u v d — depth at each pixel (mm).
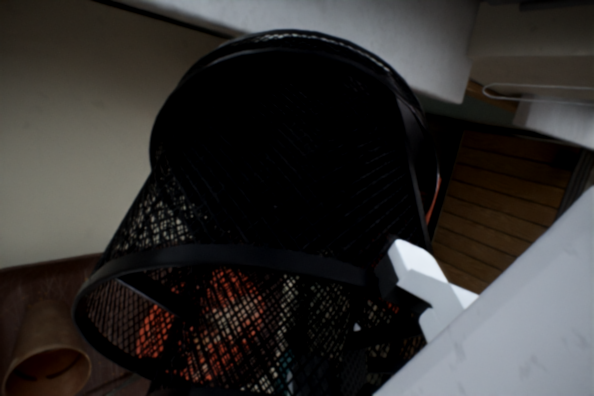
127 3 253
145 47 413
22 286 409
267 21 306
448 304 83
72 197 416
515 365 55
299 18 324
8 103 352
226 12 282
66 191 410
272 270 111
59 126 385
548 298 54
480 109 1151
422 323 88
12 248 394
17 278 399
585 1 362
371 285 116
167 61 433
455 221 2196
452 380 64
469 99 943
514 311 58
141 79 422
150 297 135
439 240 2289
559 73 505
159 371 150
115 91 409
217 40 463
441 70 485
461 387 62
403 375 77
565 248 54
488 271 2035
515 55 458
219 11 278
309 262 113
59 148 392
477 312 66
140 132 440
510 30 462
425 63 458
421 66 455
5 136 359
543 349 52
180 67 445
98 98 400
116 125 421
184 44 439
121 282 127
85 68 383
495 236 1999
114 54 396
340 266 116
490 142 2008
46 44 356
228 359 227
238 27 293
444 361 68
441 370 67
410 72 445
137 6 258
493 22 479
